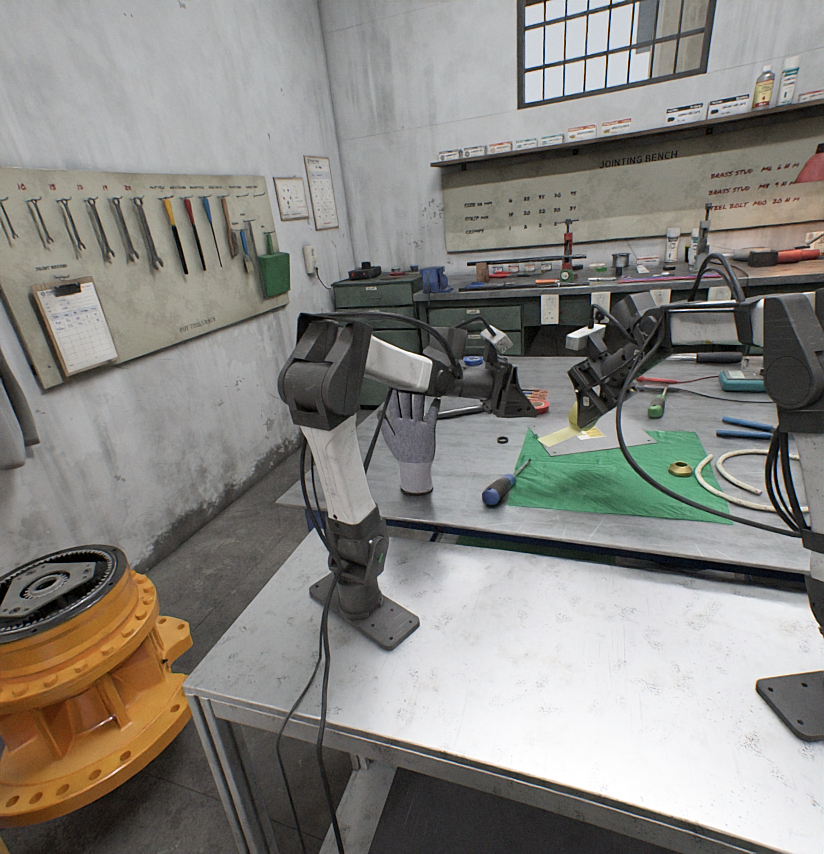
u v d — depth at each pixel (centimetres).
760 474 100.2
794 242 301.3
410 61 332.1
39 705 120.1
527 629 75.2
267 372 305.4
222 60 261.9
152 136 225.4
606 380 90.9
